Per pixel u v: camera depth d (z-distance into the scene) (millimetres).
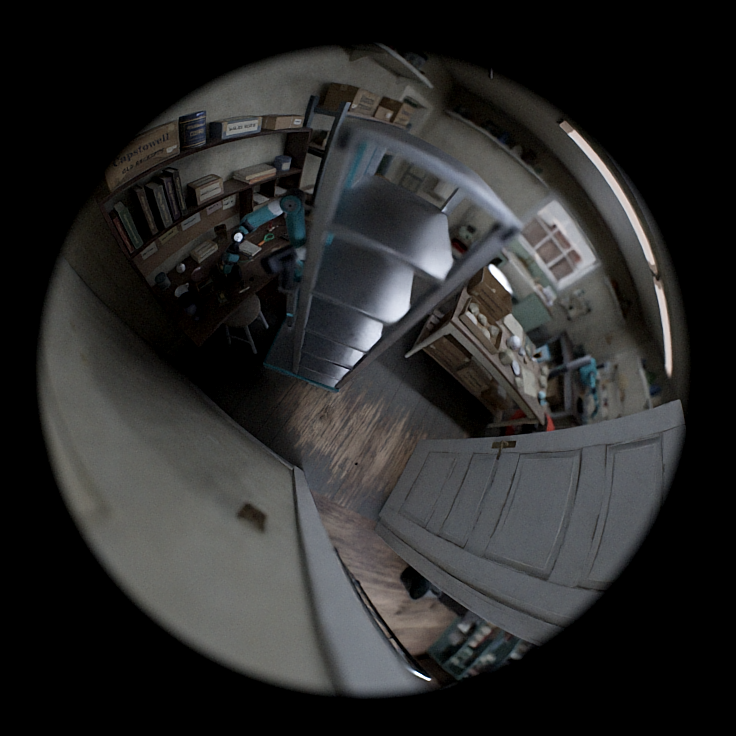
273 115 420
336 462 1572
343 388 1786
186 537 150
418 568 843
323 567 283
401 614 1172
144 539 85
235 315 1177
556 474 582
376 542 1441
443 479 1253
